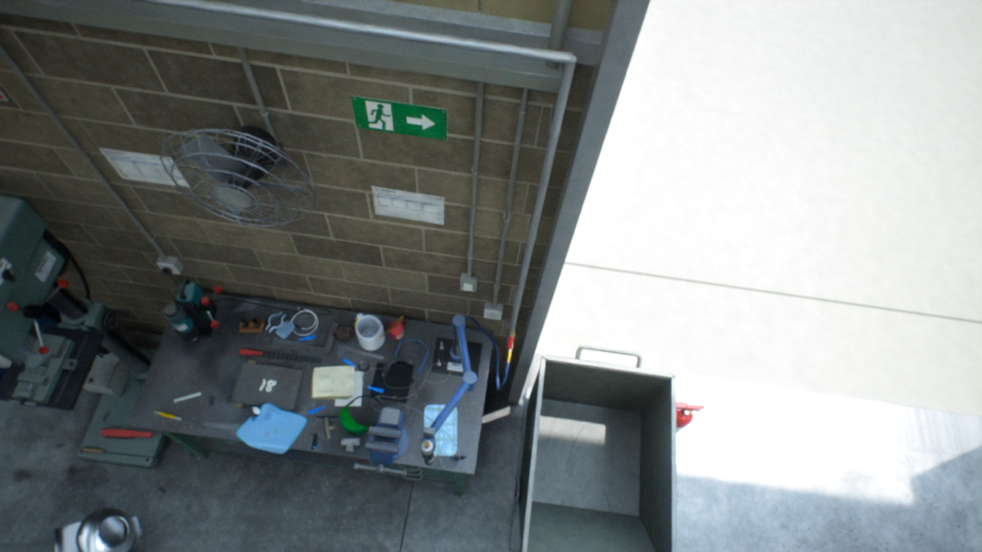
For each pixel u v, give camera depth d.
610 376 3.459
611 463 3.778
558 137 1.890
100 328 3.286
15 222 2.566
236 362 3.277
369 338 3.202
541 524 3.370
